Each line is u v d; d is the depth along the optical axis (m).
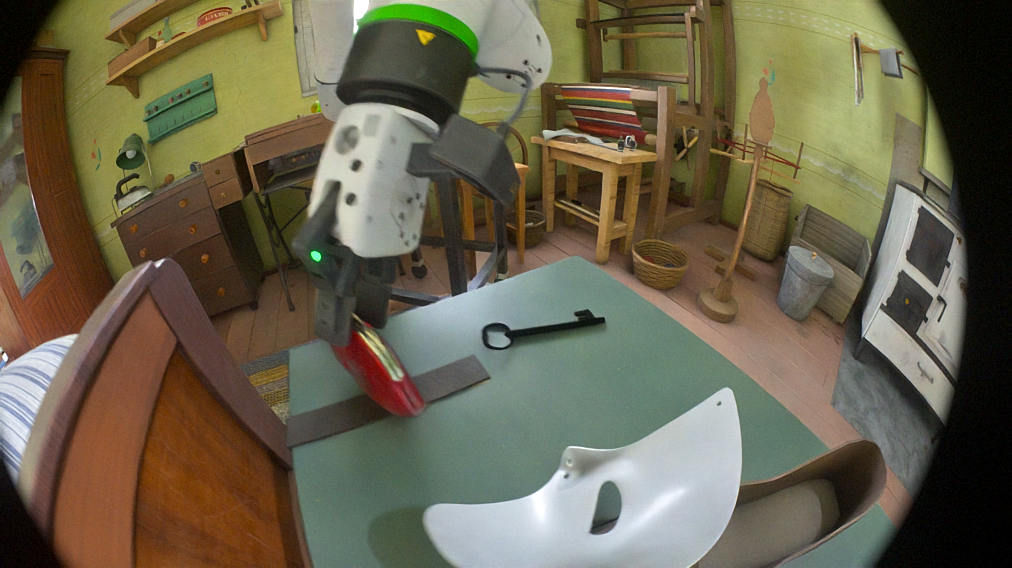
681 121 1.076
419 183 0.236
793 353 0.716
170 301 0.224
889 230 0.418
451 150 0.147
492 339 0.329
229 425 0.278
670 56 1.508
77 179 0.655
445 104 0.198
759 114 0.585
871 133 0.420
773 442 0.158
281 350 1.045
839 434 0.378
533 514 0.159
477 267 1.435
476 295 0.399
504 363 0.299
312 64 1.188
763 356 0.757
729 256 1.257
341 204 0.177
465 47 0.185
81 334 0.096
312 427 0.241
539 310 0.363
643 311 0.339
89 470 0.052
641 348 0.291
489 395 0.268
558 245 1.553
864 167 0.550
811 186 0.956
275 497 0.295
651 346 0.291
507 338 0.329
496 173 0.167
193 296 0.279
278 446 0.370
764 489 0.103
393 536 0.163
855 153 0.582
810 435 0.142
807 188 0.988
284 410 0.805
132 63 0.537
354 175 0.174
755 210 1.207
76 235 0.667
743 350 0.806
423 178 0.242
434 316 0.370
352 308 0.211
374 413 0.255
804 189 1.011
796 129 0.920
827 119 0.685
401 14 0.154
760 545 0.082
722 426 0.123
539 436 0.227
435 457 0.219
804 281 0.757
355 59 0.168
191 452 0.182
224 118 1.086
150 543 0.069
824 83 0.592
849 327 0.681
